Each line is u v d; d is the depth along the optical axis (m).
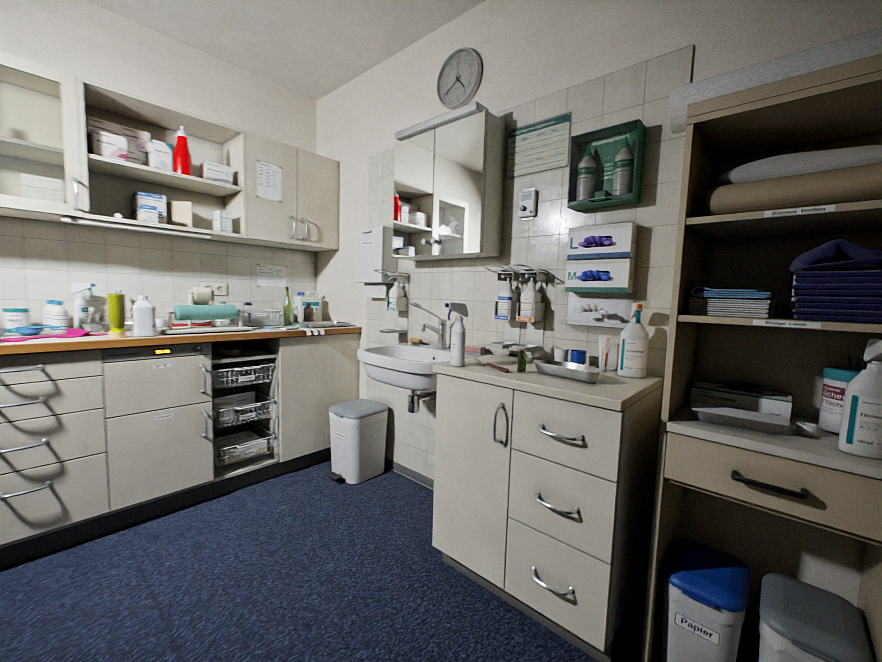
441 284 2.117
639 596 1.476
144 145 2.049
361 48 2.242
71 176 1.718
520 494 1.286
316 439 2.466
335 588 1.470
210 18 2.031
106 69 2.008
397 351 2.123
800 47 1.136
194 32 2.147
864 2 1.049
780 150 1.160
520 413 1.272
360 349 1.926
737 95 0.940
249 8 1.950
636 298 1.459
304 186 2.534
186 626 1.285
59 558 1.585
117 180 2.069
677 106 1.046
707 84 1.002
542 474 1.228
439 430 1.522
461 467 1.454
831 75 0.833
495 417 1.288
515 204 1.786
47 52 1.848
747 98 0.928
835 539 1.136
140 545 1.680
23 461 1.503
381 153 2.400
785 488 0.887
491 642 1.260
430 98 2.118
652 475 1.402
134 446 1.762
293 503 2.049
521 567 1.297
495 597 1.450
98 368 1.646
